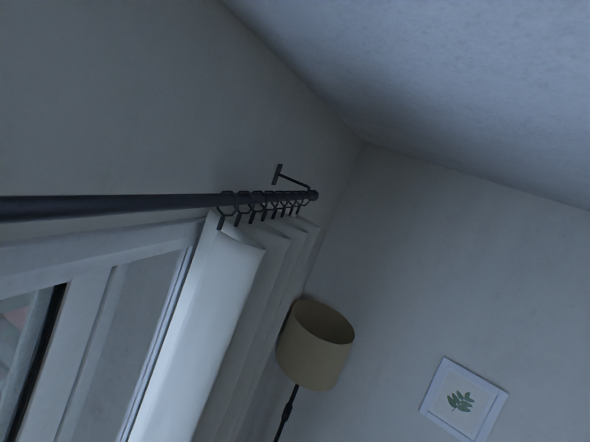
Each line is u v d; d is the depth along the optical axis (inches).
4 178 11.79
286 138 30.47
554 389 53.46
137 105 14.99
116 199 10.97
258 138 25.74
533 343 54.03
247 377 27.07
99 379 26.62
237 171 24.86
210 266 18.34
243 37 19.59
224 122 21.03
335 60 19.13
